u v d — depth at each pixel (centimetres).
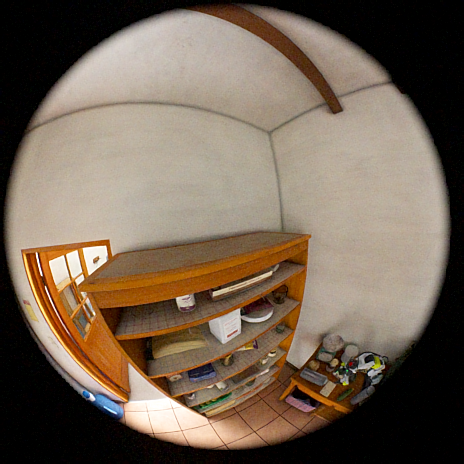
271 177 110.3
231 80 47.6
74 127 27.2
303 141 82.4
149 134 58.2
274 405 41.3
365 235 52.8
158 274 28.8
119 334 21.2
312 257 91.1
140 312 34.4
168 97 54.5
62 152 26.6
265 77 43.2
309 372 42.7
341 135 53.6
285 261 79.7
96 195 45.6
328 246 78.4
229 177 87.6
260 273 57.2
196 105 68.8
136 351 27.1
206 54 26.3
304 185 91.6
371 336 31.8
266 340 67.5
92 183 43.5
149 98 49.7
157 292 28.5
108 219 50.3
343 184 63.2
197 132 74.1
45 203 23.8
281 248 50.2
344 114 44.3
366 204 50.6
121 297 23.2
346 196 62.8
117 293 22.7
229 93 59.5
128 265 34.2
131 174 55.8
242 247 53.5
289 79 41.0
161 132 61.9
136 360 22.8
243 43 19.5
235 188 90.2
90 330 56.3
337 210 70.3
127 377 58.0
